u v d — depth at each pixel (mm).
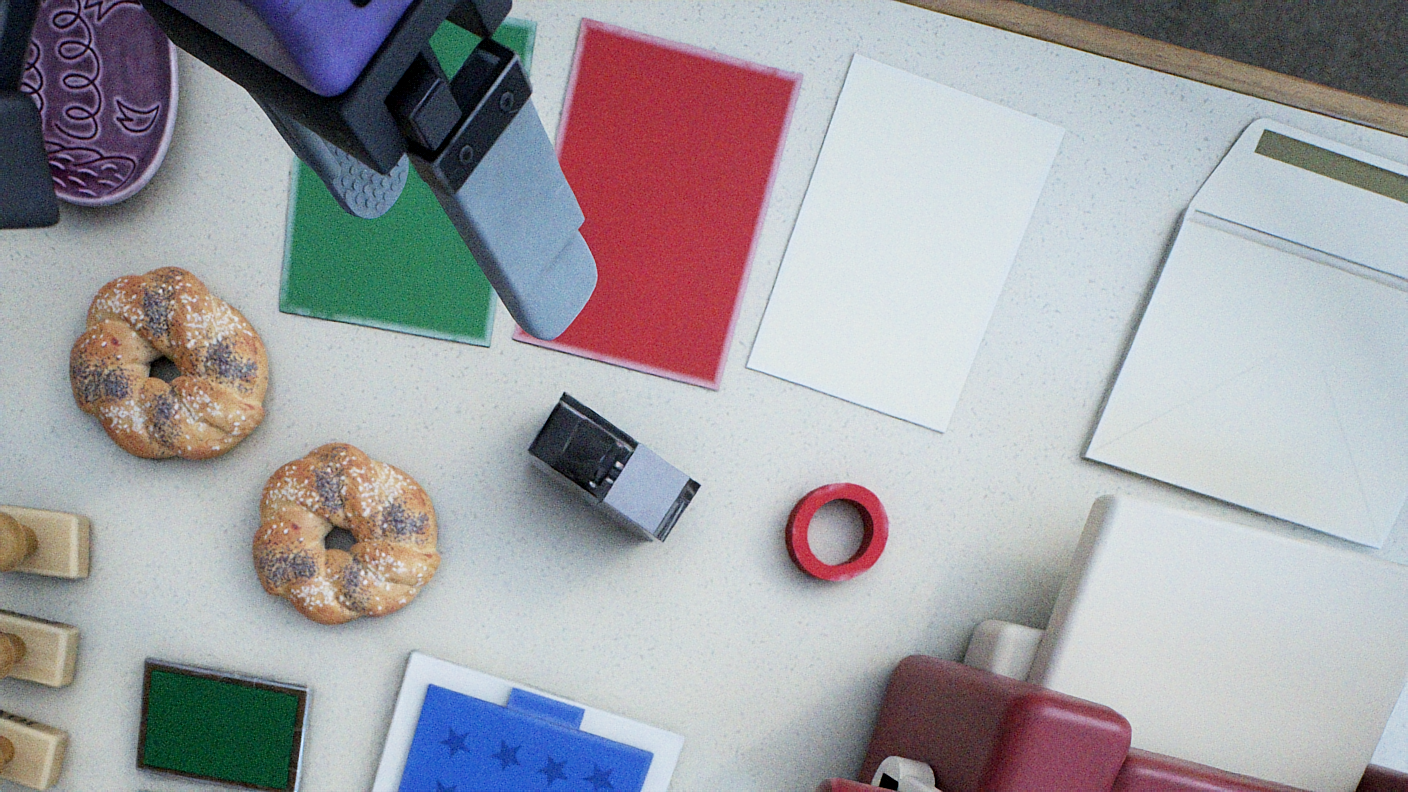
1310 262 467
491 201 250
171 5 238
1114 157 463
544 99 462
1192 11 1091
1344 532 497
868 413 493
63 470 508
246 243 480
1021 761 384
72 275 485
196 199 476
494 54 230
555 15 453
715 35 454
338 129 228
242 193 475
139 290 461
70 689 537
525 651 526
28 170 202
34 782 528
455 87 232
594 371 491
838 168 465
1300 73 1103
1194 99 456
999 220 469
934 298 478
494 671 529
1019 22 450
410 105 223
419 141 230
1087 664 460
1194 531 444
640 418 496
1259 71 452
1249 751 469
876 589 514
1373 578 448
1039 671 470
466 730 520
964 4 448
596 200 471
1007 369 486
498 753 522
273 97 244
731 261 476
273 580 498
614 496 446
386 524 489
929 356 484
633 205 471
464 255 478
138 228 479
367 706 536
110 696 537
